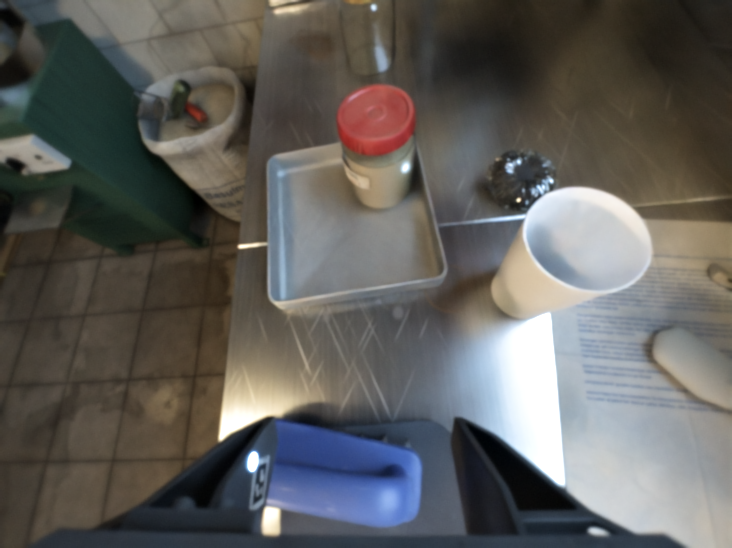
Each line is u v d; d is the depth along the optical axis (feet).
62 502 3.592
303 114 1.364
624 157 1.103
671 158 1.079
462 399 0.889
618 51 1.283
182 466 3.584
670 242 0.972
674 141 1.102
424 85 1.341
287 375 0.972
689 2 1.299
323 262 1.085
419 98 1.317
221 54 3.538
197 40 3.377
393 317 0.997
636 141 1.120
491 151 1.178
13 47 2.508
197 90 3.660
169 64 3.605
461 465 0.342
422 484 0.815
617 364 0.869
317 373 0.963
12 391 4.171
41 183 3.055
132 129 3.479
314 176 1.223
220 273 4.434
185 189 4.341
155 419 3.812
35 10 2.993
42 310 4.577
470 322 0.963
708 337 0.865
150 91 3.432
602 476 0.783
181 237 4.287
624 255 0.658
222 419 0.947
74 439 3.840
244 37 3.381
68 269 4.787
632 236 0.636
